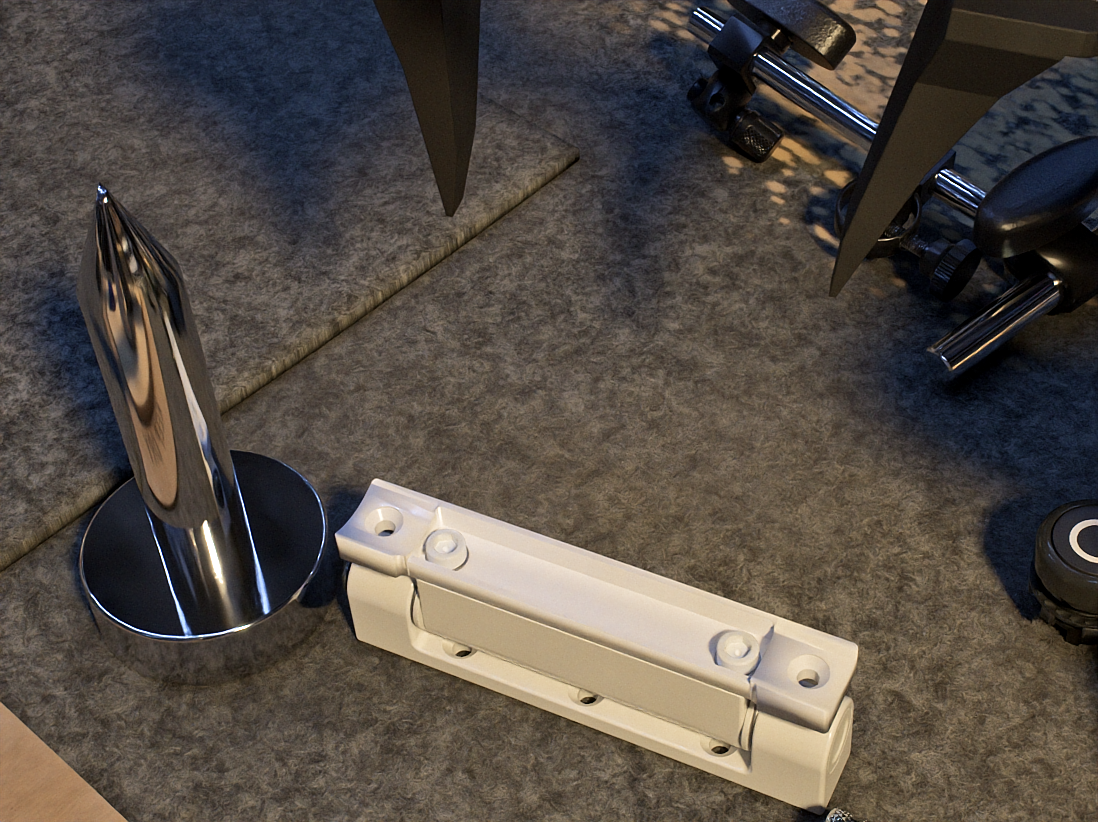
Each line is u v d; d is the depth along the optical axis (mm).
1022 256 591
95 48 707
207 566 521
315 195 647
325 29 708
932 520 548
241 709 518
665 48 698
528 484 565
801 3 639
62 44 710
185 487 498
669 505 556
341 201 645
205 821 496
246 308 613
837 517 550
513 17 715
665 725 499
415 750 507
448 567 497
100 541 533
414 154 659
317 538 529
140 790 504
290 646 526
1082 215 575
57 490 567
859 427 572
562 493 562
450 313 614
